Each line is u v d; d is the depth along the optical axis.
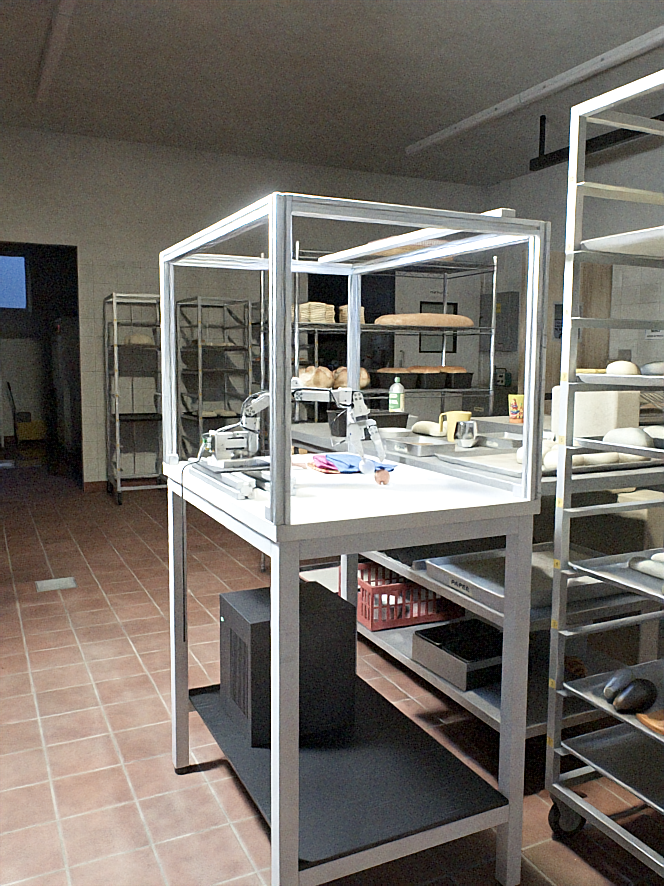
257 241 6.881
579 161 1.684
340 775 1.720
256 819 1.928
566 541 1.778
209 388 6.818
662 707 1.725
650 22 4.007
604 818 1.699
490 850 1.813
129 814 1.945
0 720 2.439
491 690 2.235
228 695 1.991
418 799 1.629
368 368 9.541
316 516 1.390
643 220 6.114
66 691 2.652
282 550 1.334
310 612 1.886
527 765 2.192
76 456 8.744
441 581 2.297
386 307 9.936
